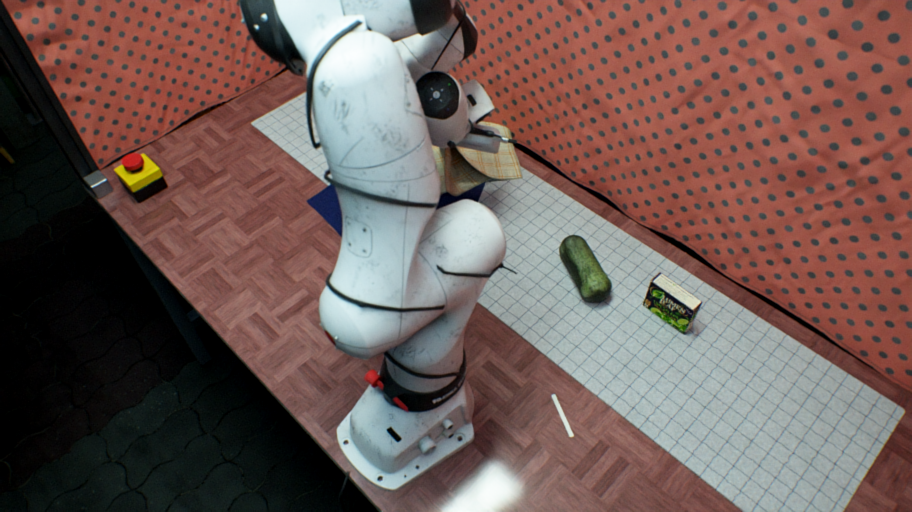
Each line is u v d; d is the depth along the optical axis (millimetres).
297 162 1435
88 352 2025
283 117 1528
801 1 853
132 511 1715
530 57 1279
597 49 1137
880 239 959
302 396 1079
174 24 1390
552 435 1027
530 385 1082
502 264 848
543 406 1058
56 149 2629
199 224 1325
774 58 923
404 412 946
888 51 810
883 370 1074
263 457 1801
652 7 1018
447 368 896
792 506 947
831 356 1104
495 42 1317
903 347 1023
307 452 1808
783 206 1044
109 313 2117
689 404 1051
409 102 637
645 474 985
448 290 774
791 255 1091
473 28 1034
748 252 1146
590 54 1154
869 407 1040
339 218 1322
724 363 1096
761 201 1067
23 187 2495
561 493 970
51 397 1930
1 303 2151
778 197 1040
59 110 1258
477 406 1061
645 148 1181
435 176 703
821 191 985
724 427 1025
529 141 1430
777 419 1031
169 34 1394
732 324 1144
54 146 2641
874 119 870
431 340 861
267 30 641
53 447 1832
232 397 1918
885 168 895
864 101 866
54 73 1258
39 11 1185
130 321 2095
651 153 1176
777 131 978
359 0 627
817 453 995
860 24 813
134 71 1369
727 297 1181
